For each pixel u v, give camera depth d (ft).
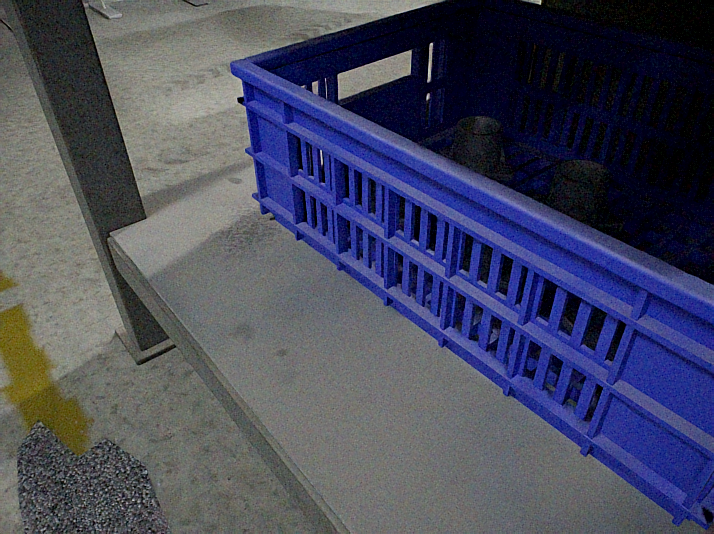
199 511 1.791
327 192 1.607
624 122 1.902
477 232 1.174
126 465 1.915
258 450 1.424
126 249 1.865
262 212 1.925
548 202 1.824
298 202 1.739
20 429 2.039
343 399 1.387
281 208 1.848
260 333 1.563
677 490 1.088
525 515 1.159
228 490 1.841
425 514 1.165
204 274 1.760
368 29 1.860
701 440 0.982
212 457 1.934
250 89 1.675
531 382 1.297
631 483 1.203
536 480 1.217
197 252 1.845
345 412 1.358
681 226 1.806
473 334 1.522
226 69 4.631
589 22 1.855
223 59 4.803
